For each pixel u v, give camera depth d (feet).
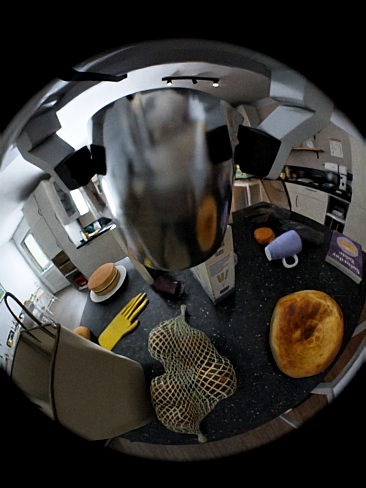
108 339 0.922
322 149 1.561
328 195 2.023
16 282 3.739
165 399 0.313
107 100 1.471
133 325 1.022
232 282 0.933
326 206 2.301
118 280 1.640
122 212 0.172
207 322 0.888
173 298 1.203
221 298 0.983
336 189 1.651
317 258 0.823
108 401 0.178
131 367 0.528
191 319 0.956
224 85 1.640
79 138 2.823
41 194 3.432
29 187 2.610
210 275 0.769
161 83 1.460
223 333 0.765
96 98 1.080
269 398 0.204
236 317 0.832
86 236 6.471
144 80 1.088
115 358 0.465
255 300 0.878
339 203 2.104
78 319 4.843
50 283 7.681
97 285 1.389
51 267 7.320
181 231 0.190
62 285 8.251
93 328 1.081
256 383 0.352
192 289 1.223
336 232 0.773
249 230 1.698
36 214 3.729
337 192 1.539
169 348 0.587
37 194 3.275
